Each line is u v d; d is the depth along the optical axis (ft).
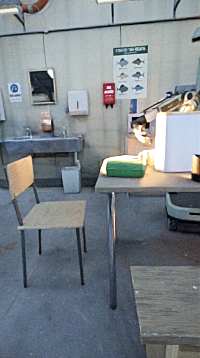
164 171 3.392
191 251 4.992
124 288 3.918
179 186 2.584
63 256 4.983
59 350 2.861
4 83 9.798
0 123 10.385
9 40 9.233
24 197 9.611
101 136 10.082
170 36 8.592
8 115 10.227
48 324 3.250
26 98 9.902
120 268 4.480
